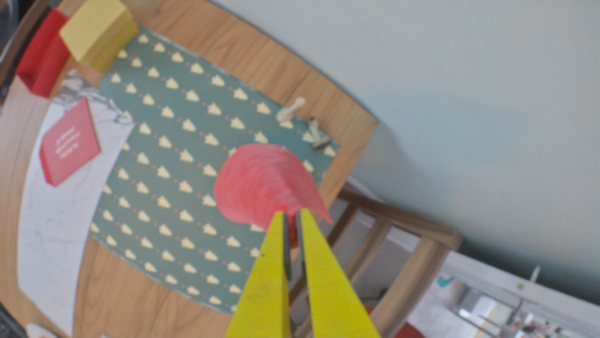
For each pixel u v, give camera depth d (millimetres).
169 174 325
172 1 304
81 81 261
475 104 226
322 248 78
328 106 391
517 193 285
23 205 210
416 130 390
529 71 120
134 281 305
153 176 317
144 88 305
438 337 1691
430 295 1527
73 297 250
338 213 1229
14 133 196
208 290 344
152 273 316
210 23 329
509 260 601
